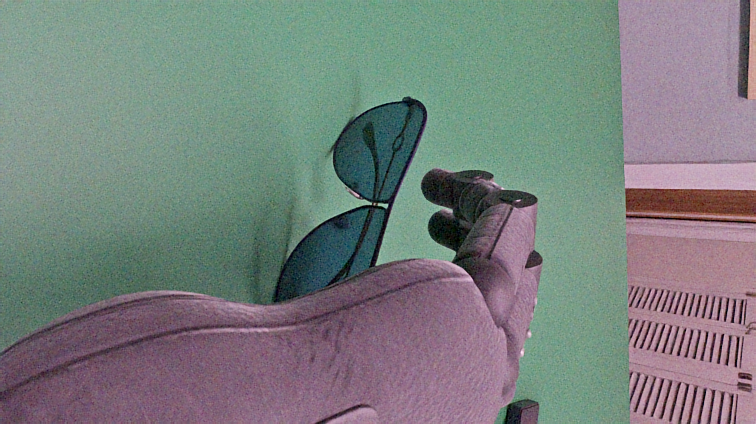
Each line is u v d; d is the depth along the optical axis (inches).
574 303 25.32
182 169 7.99
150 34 7.45
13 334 6.23
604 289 30.15
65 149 6.61
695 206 118.33
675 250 115.45
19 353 2.69
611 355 32.61
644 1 38.84
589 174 26.34
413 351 3.56
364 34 11.36
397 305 3.64
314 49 10.15
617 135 30.92
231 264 8.82
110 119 7.06
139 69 7.35
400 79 12.54
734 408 77.23
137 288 7.49
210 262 8.48
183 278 8.09
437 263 4.13
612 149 30.06
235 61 8.67
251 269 9.17
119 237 7.24
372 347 3.42
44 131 6.40
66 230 6.67
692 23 37.34
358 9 11.16
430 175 7.25
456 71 14.74
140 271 7.52
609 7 28.17
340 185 10.97
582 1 24.12
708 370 86.17
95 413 2.55
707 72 37.84
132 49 7.25
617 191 31.59
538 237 20.76
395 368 3.47
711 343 93.92
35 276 6.40
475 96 15.75
